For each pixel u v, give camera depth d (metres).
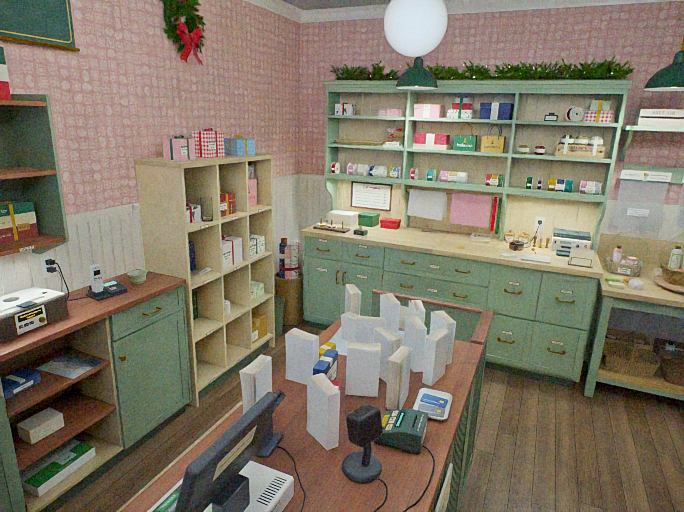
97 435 2.478
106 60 2.398
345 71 3.801
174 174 2.551
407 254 3.488
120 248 2.640
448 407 1.465
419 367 1.687
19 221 1.985
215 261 2.978
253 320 3.541
